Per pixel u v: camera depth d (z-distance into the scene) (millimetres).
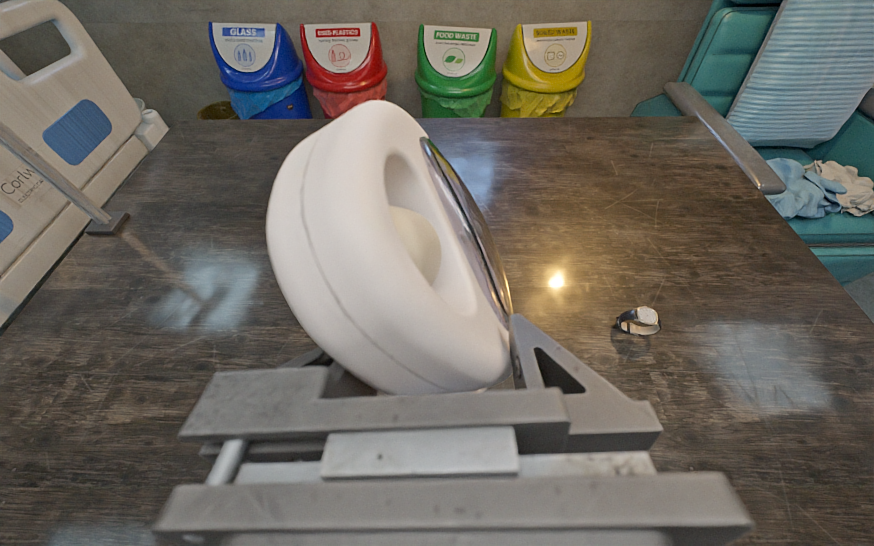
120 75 1959
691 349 549
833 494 433
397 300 72
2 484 446
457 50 1513
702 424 483
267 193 779
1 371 536
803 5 961
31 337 570
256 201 763
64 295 619
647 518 53
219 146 889
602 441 90
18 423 490
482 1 1650
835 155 1237
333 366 96
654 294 611
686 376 523
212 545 67
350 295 71
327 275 70
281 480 71
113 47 1836
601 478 57
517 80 1604
